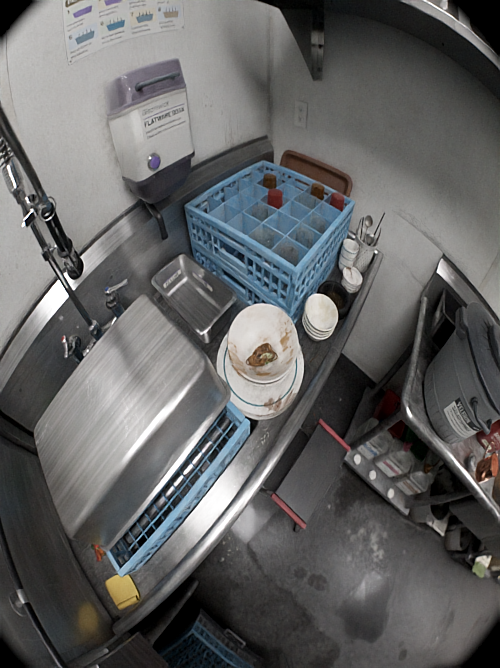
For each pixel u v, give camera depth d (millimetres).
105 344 457
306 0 283
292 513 808
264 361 597
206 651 588
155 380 413
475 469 399
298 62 593
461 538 716
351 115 621
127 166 468
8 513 219
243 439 578
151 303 507
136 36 280
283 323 607
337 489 1221
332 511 1157
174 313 813
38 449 327
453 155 380
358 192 825
